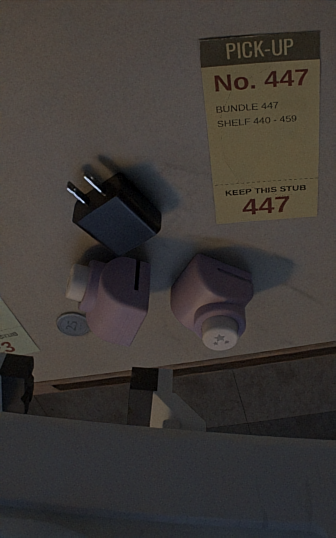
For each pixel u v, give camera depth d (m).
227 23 0.334
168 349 0.509
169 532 0.171
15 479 0.179
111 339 0.437
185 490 0.182
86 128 0.379
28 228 0.430
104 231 0.403
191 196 0.411
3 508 0.172
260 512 0.176
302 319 0.484
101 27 0.337
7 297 0.474
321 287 0.461
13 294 0.472
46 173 0.401
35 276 0.459
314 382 2.067
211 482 0.186
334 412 2.178
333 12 0.327
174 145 0.386
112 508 0.174
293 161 0.391
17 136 0.383
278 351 0.509
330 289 0.463
